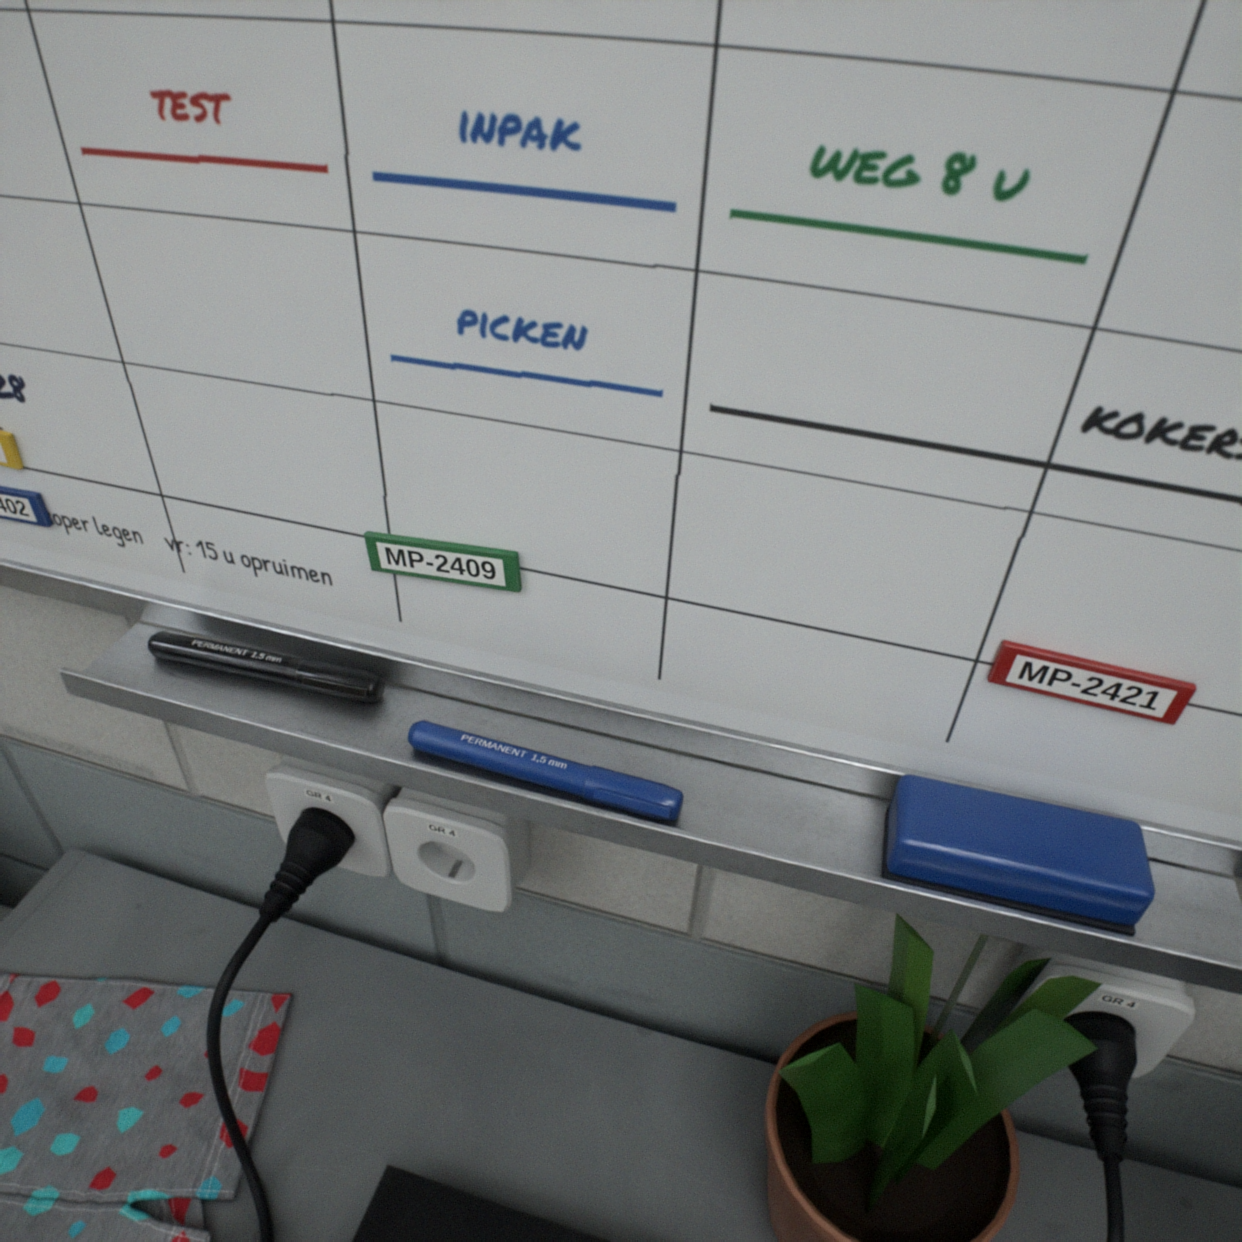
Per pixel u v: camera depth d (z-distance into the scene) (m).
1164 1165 0.636
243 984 0.687
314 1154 0.592
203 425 0.437
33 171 0.380
